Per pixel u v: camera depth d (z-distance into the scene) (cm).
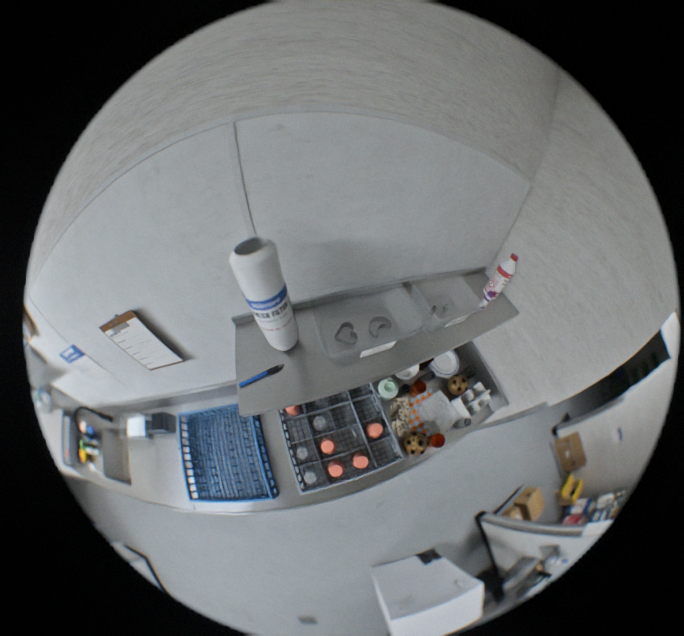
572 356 43.5
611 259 19.9
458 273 74.2
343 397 96.0
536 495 74.5
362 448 80.3
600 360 29.2
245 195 28.1
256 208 31.4
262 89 12.9
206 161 19.3
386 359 50.1
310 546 86.5
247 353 47.8
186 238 28.4
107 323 25.3
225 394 85.8
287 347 46.3
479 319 61.6
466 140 28.4
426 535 93.7
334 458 75.4
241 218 31.6
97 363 30.4
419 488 127.2
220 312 48.1
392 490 127.1
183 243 28.8
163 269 29.9
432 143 29.2
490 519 79.9
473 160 33.7
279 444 77.8
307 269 49.2
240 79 9.5
